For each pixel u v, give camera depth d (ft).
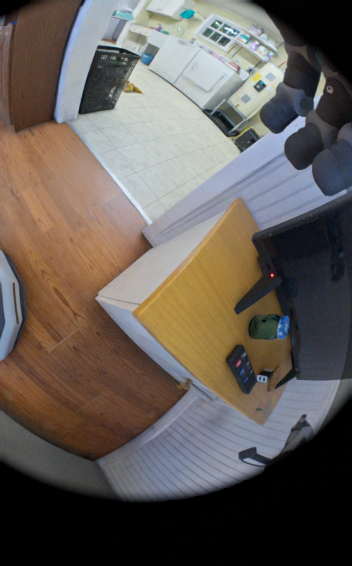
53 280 2.179
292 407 0.678
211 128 6.084
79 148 2.974
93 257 2.528
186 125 5.090
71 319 2.119
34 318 1.894
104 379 1.981
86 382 1.857
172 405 2.177
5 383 1.273
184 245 1.427
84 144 3.051
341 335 0.412
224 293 0.904
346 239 0.360
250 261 1.114
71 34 1.032
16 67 1.081
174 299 0.757
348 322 0.364
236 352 0.769
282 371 1.061
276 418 0.711
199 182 4.180
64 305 2.141
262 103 4.696
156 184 3.493
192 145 4.710
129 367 2.201
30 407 1.267
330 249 0.463
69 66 1.653
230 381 0.747
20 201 2.242
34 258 2.142
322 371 0.556
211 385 0.689
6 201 2.130
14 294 1.374
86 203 2.725
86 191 2.785
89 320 2.221
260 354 0.930
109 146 3.296
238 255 1.059
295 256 0.667
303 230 0.574
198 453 0.836
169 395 2.243
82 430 1.405
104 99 3.415
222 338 0.811
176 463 0.751
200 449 0.909
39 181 2.464
